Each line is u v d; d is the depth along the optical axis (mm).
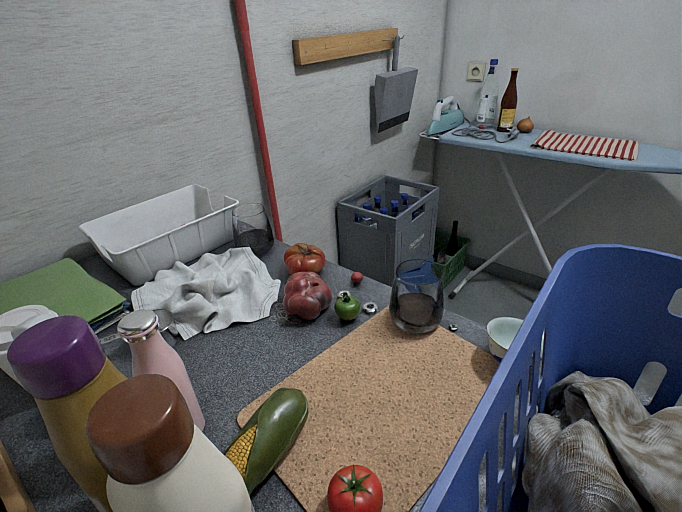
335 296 729
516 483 397
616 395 378
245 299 729
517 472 391
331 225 1616
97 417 221
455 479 229
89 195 868
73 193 842
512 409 322
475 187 2101
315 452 468
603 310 454
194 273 775
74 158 823
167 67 913
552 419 398
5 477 430
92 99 816
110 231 875
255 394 549
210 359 610
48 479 461
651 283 423
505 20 1670
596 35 1502
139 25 841
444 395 528
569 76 1615
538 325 349
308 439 483
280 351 617
